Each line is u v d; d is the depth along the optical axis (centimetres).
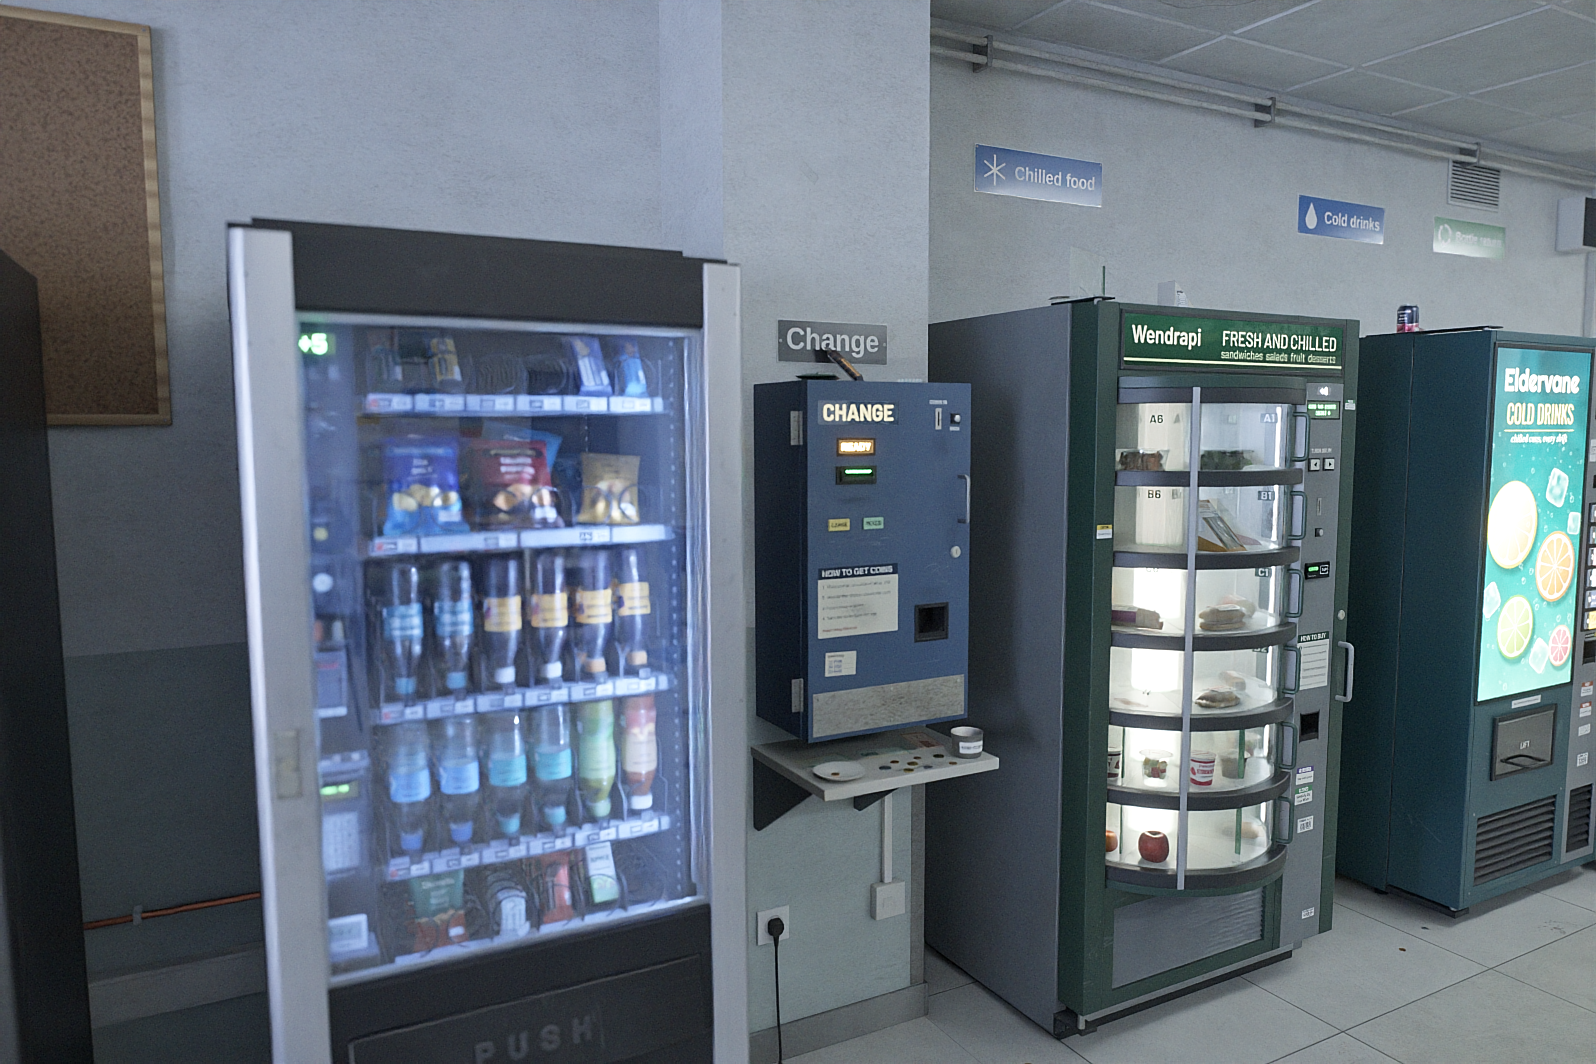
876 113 253.8
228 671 232.2
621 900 202.0
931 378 299.9
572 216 259.5
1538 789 343.1
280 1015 153.5
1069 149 330.4
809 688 228.0
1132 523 318.7
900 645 238.2
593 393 188.9
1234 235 367.7
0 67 203.5
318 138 231.9
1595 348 337.6
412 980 162.3
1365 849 353.5
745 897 188.3
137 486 221.3
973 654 288.9
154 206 216.8
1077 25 309.8
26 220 207.4
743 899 187.9
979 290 318.6
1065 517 254.8
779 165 243.0
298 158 230.4
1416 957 311.4
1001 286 322.3
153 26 215.9
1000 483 275.3
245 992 235.2
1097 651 250.3
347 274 150.0
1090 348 244.9
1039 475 261.9
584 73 258.0
